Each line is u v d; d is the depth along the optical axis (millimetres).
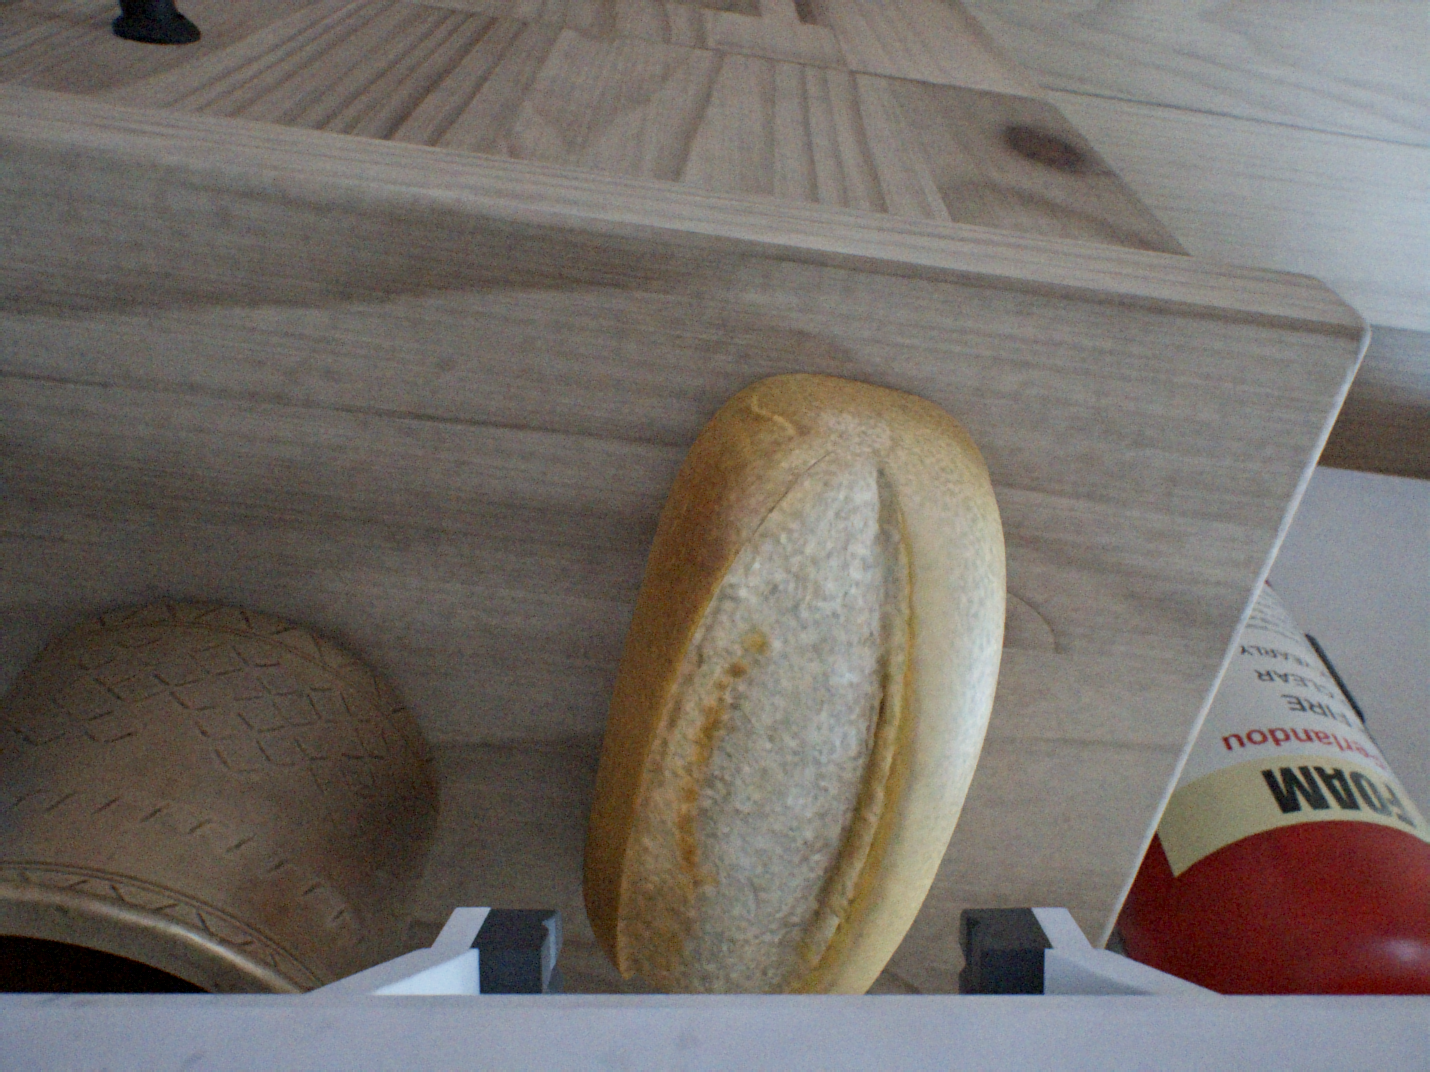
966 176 330
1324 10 1037
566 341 244
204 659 253
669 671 234
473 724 294
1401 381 1212
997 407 252
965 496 230
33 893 190
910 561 224
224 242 234
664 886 262
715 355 246
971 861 319
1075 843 315
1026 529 267
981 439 256
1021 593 276
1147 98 1073
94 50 309
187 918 206
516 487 261
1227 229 1133
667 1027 124
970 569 225
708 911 259
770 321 242
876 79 416
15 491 261
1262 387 250
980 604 225
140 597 275
